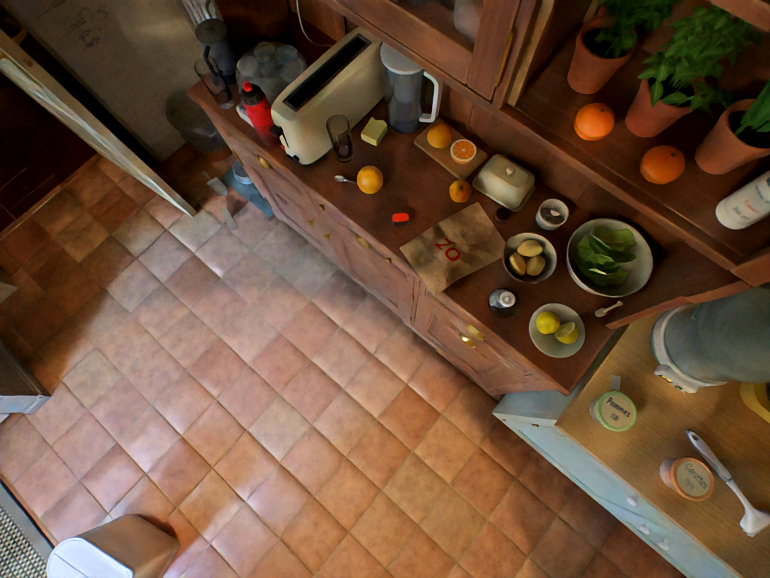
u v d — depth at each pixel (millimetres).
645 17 553
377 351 1930
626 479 935
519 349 1022
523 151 1109
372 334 1951
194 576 1678
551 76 687
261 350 1940
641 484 932
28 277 2057
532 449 1796
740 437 957
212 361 1924
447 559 1681
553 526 1710
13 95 2377
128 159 1622
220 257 2073
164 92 1997
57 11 1477
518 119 664
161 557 1579
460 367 1901
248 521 1732
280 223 2121
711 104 667
